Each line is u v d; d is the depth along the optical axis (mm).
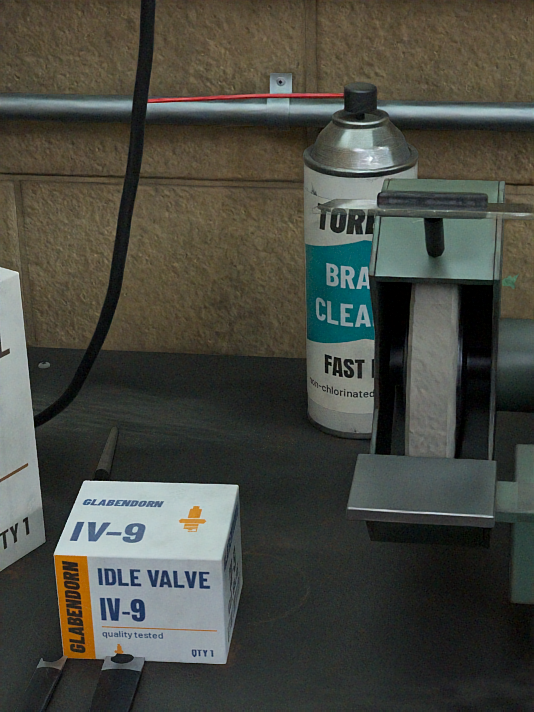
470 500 649
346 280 921
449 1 976
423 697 736
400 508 645
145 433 979
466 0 974
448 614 796
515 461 691
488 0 972
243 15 999
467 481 663
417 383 677
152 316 1099
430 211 630
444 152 1017
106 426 989
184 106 1006
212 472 933
